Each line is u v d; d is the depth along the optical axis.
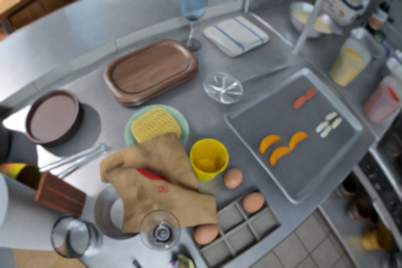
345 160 0.558
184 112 0.610
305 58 0.733
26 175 0.502
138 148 0.517
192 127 0.591
